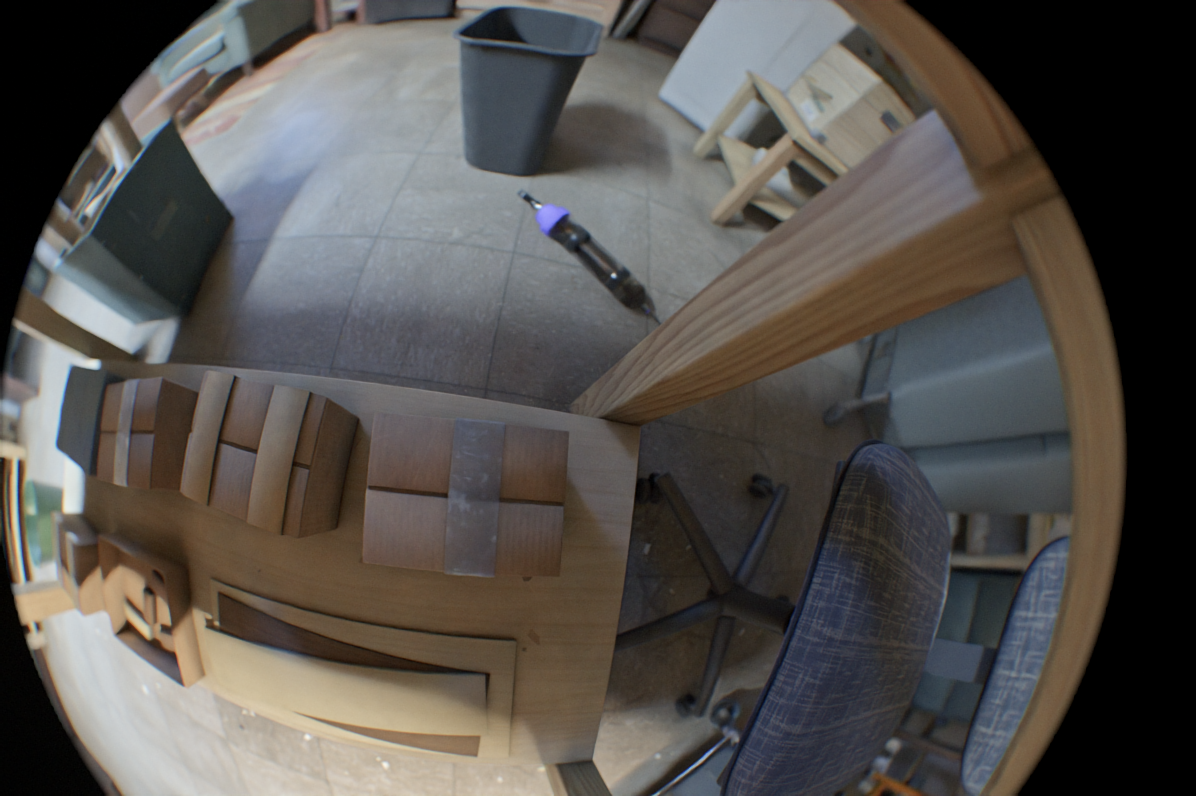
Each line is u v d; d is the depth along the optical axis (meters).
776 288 0.166
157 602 0.260
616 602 0.445
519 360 0.636
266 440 0.264
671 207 0.773
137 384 0.209
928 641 0.251
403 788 0.485
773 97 0.435
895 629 0.225
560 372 0.652
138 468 0.207
